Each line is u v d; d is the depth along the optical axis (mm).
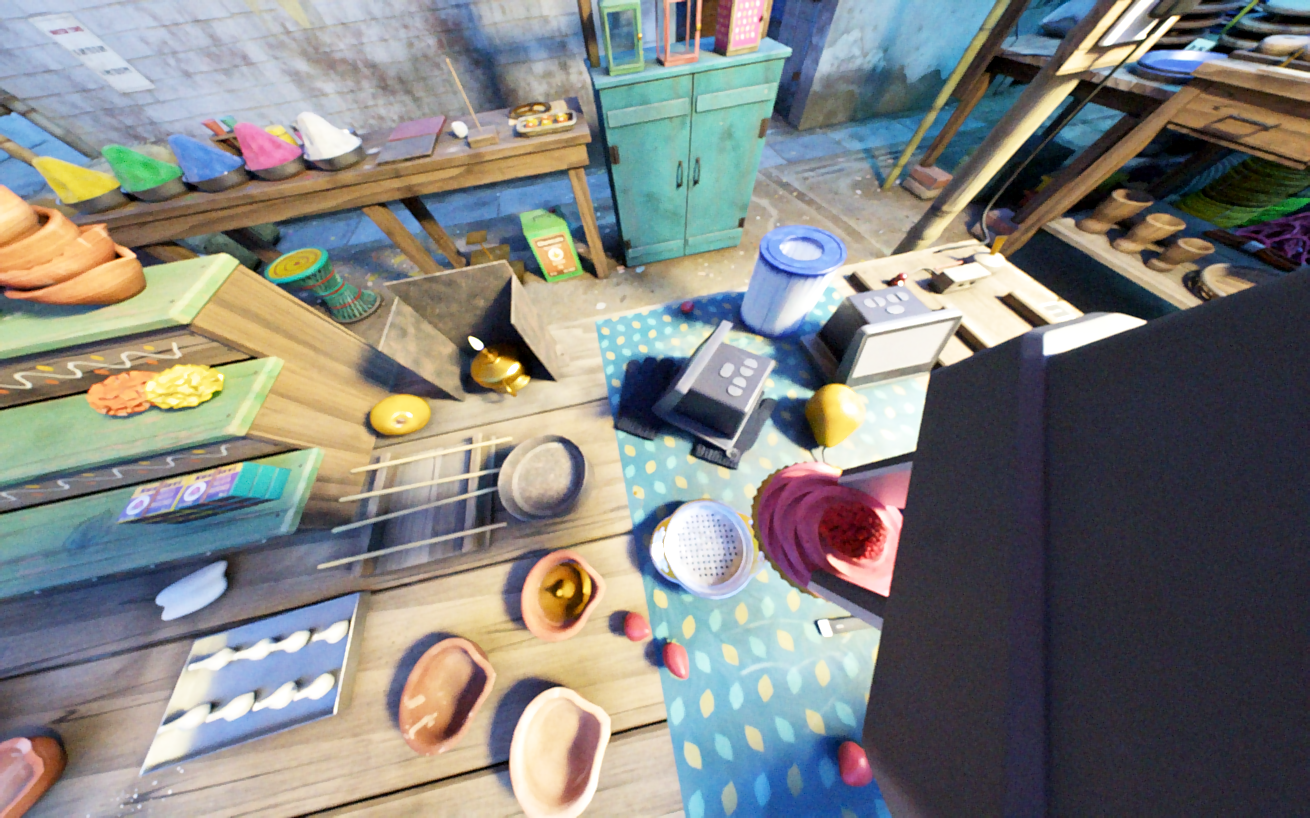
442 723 254
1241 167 1254
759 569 283
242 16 1592
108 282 251
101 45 1577
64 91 1681
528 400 438
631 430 390
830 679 261
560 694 246
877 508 115
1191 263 1164
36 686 302
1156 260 1150
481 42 1839
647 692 266
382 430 378
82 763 270
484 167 1150
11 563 298
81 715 288
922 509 62
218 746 267
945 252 510
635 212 1502
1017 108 478
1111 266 1210
